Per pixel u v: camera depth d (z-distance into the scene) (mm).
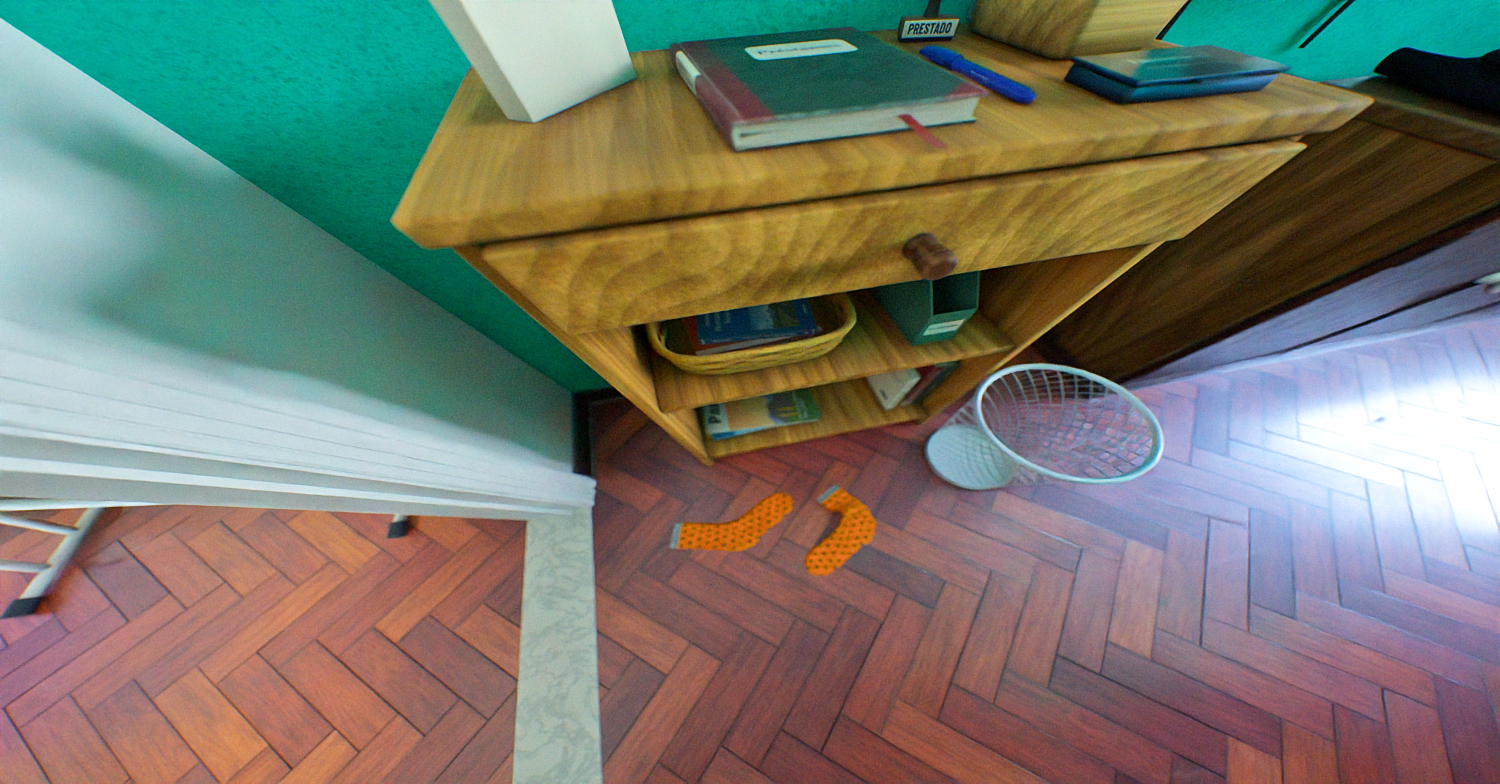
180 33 280
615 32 260
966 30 348
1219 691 637
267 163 367
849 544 782
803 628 704
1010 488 851
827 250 245
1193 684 643
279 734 635
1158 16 270
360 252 475
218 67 300
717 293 263
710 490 866
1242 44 456
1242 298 647
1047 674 655
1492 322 1107
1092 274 410
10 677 691
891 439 931
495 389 654
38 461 240
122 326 265
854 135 214
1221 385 1001
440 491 491
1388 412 940
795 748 608
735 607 727
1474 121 420
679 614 723
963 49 313
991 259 294
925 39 327
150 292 284
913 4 354
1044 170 234
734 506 843
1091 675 653
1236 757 590
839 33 289
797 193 208
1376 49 501
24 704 668
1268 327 693
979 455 900
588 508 849
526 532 821
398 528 808
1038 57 295
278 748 624
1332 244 540
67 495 294
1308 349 1001
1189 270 706
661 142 220
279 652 703
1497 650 659
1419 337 1080
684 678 665
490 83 225
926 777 585
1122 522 801
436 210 180
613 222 201
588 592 749
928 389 799
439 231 185
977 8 324
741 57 258
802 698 645
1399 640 671
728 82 228
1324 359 1043
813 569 757
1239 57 241
